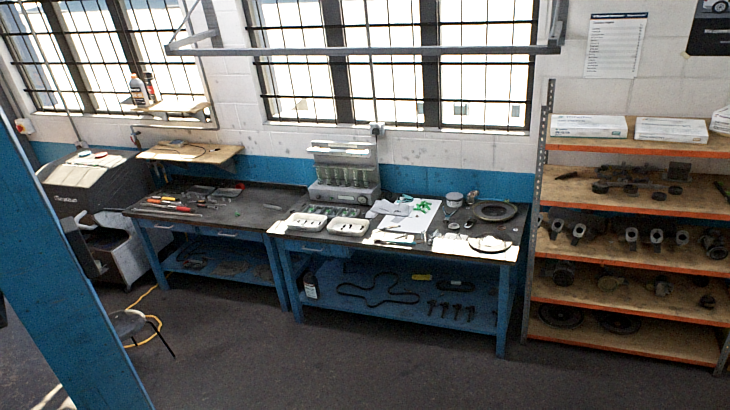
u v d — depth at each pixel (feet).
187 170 14.097
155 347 12.223
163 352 12.052
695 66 8.890
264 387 10.879
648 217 10.142
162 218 12.369
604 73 9.397
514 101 10.343
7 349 12.571
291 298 12.123
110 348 6.895
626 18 8.812
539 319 11.502
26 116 14.970
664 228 9.937
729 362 10.218
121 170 13.090
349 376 10.963
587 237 9.818
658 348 10.485
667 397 9.876
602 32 9.044
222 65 11.907
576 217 10.423
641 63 9.130
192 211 12.348
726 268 9.040
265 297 13.582
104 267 13.714
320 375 11.051
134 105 13.554
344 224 11.029
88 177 12.509
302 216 11.353
